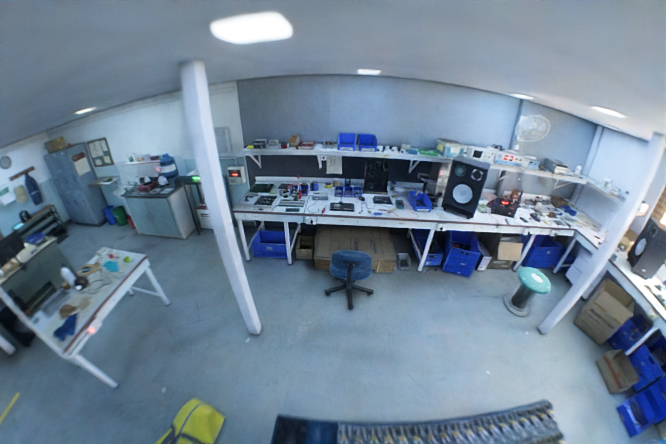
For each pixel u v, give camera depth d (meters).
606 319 1.378
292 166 3.192
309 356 1.935
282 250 3.059
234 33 0.566
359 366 1.833
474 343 1.885
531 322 1.947
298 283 2.739
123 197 3.203
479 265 2.714
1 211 2.343
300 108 2.749
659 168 1.117
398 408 1.476
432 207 2.587
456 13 0.357
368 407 1.510
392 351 1.937
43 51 0.255
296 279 2.797
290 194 2.920
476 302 2.323
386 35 0.648
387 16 0.458
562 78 0.600
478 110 2.422
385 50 0.916
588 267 1.324
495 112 2.384
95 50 0.395
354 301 2.486
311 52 1.046
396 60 1.185
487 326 2.025
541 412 0.852
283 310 2.394
